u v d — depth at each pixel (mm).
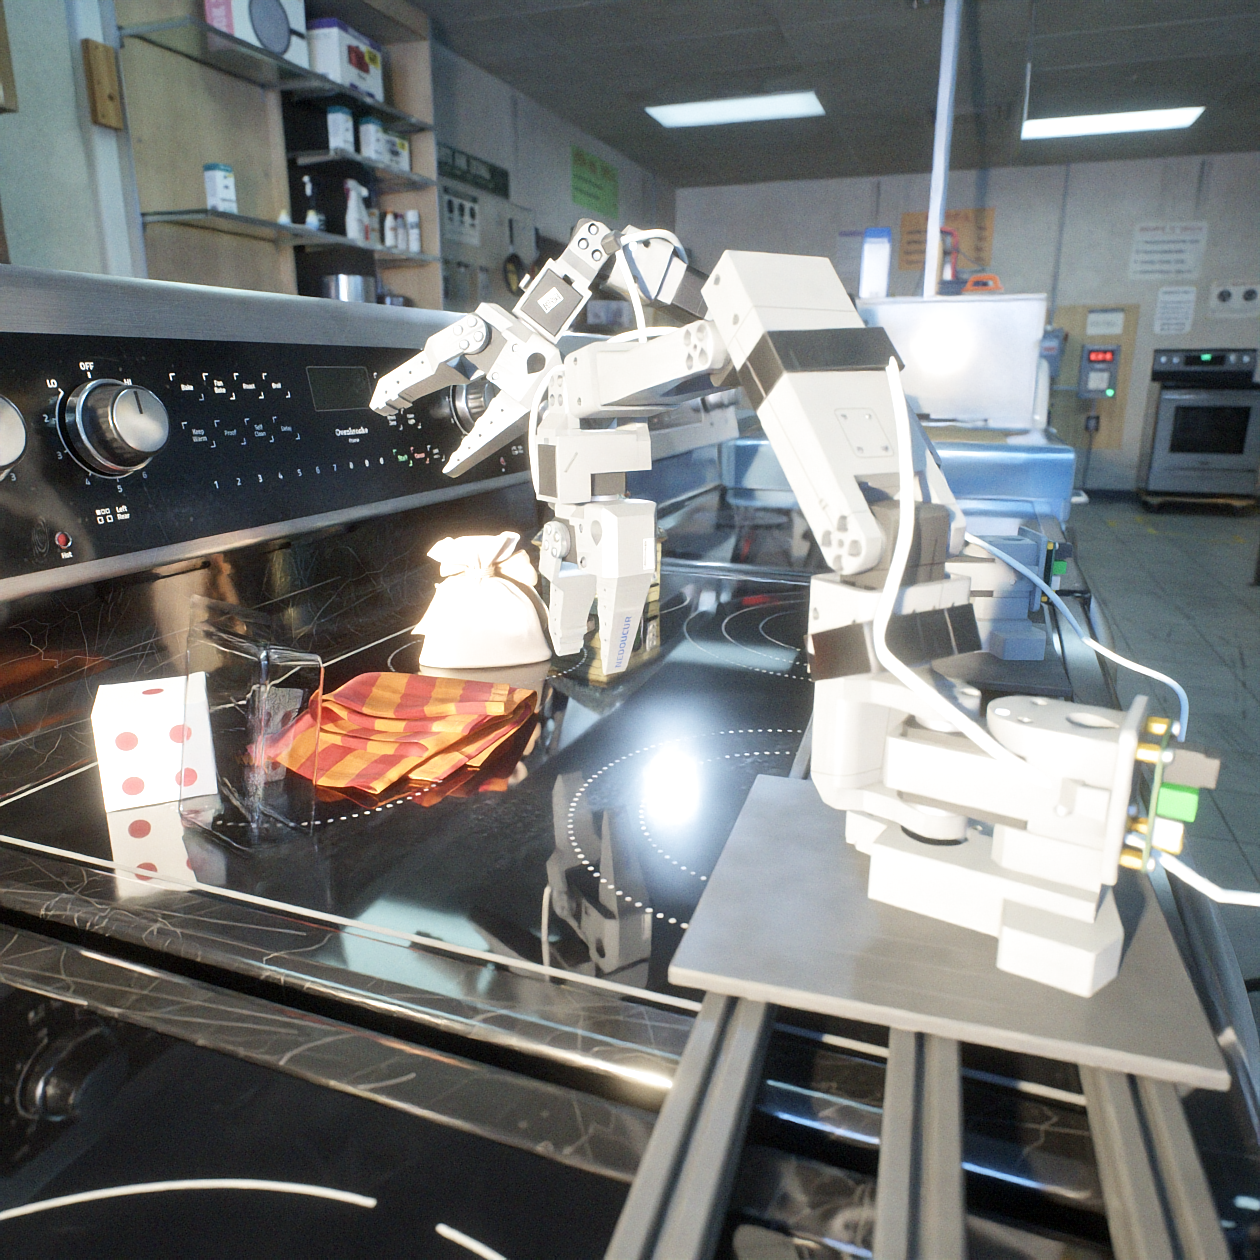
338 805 478
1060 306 8334
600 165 7366
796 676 681
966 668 608
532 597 729
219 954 358
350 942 361
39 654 535
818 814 407
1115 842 291
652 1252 215
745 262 368
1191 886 575
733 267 364
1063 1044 269
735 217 9077
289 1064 297
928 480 351
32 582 495
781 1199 249
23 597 493
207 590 648
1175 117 6645
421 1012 327
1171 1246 213
